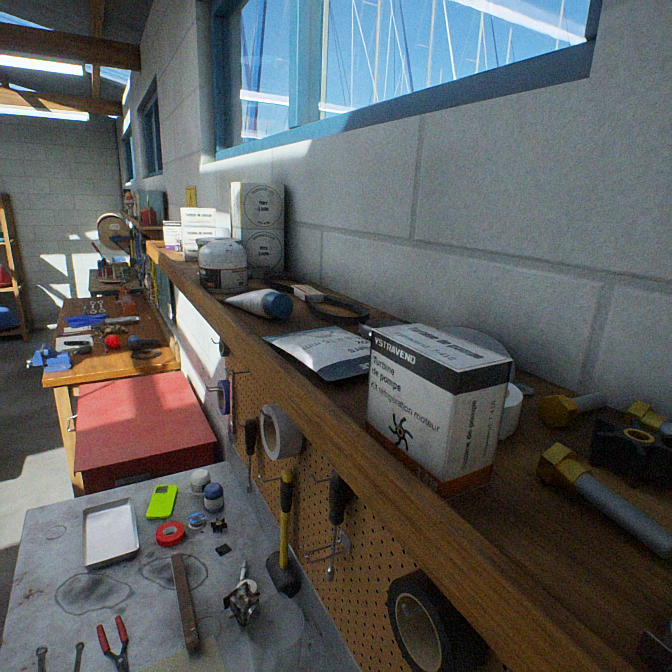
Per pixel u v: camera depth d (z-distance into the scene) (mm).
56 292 5756
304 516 923
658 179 293
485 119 416
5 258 5374
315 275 790
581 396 324
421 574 497
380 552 650
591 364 351
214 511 1323
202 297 580
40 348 2275
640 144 300
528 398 348
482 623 167
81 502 1339
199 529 1255
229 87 1417
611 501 208
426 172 498
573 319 360
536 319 392
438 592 467
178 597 993
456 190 460
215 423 1796
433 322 518
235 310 579
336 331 445
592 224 337
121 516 1279
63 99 4096
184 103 1637
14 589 1031
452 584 181
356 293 669
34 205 5363
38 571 1085
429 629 522
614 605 166
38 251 5524
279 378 343
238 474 1450
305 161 773
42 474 2847
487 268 435
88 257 5822
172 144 1965
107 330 2916
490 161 417
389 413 252
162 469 1595
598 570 183
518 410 288
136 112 3189
